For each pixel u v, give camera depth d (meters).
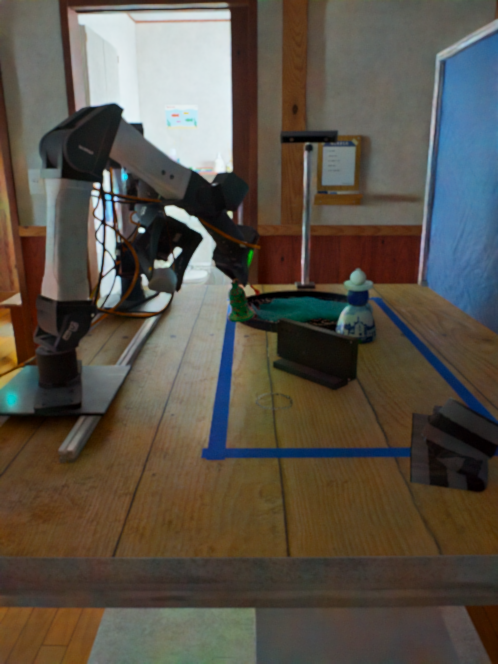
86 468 0.693
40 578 0.542
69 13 2.342
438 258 1.618
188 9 2.395
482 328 1.278
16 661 1.405
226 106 4.403
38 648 1.446
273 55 2.367
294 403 0.881
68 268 0.827
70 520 0.590
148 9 2.400
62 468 0.693
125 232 1.343
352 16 2.311
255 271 2.643
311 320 1.312
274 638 0.947
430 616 0.991
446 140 1.541
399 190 2.522
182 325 1.314
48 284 0.836
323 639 0.945
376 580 0.543
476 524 0.579
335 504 0.617
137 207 1.090
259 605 0.564
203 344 1.173
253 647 1.184
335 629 0.965
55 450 0.737
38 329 0.872
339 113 2.430
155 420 0.824
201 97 4.388
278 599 0.562
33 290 2.712
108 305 1.361
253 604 0.564
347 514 0.599
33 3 2.331
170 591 0.570
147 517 0.595
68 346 0.835
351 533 0.568
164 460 0.711
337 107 2.423
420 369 1.023
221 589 0.570
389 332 1.251
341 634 0.955
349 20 2.316
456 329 1.271
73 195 0.806
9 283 5.043
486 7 2.283
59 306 0.817
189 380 0.977
